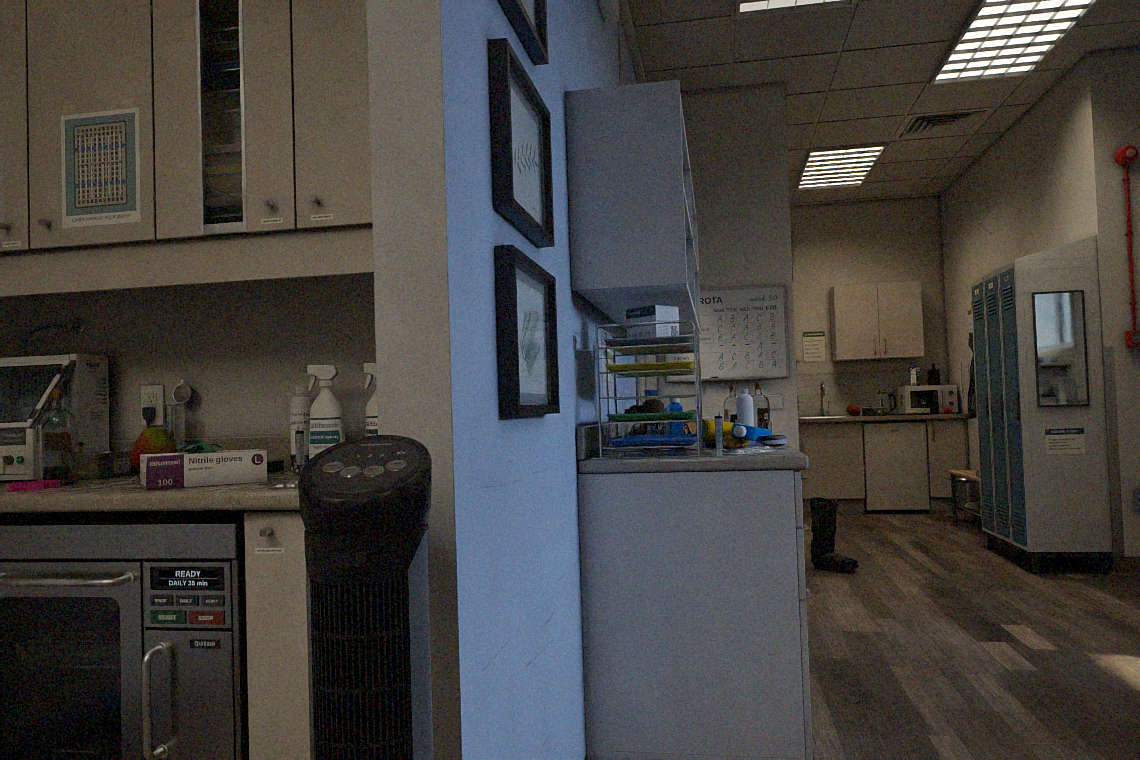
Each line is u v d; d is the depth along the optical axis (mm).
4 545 1721
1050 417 4918
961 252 7601
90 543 1685
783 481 2206
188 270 2014
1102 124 4889
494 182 1536
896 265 8313
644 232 2288
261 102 1969
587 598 2292
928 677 3144
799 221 8491
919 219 8285
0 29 2103
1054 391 4911
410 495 1050
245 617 1652
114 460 2202
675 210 2275
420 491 1066
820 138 6360
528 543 1712
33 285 2090
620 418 2333
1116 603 4162
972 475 6457
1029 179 5902
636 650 2264
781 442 2533
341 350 2278
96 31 2053
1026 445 4937
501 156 1535
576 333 2387
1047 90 5528
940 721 2710
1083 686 2992
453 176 1310
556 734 1912
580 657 2254
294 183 1952
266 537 1628
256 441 2295
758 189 5232
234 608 1630
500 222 1586
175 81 2011
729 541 2227
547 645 1853
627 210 2298
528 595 1695
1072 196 5206
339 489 1041
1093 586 4548
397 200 1284
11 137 2089
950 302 8022
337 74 1936
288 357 2305
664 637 2252
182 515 1799
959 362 7798
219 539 1635
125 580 1651
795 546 2197
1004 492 5310
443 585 1256
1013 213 6243
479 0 1499
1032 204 5864
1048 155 5553
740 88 5268
